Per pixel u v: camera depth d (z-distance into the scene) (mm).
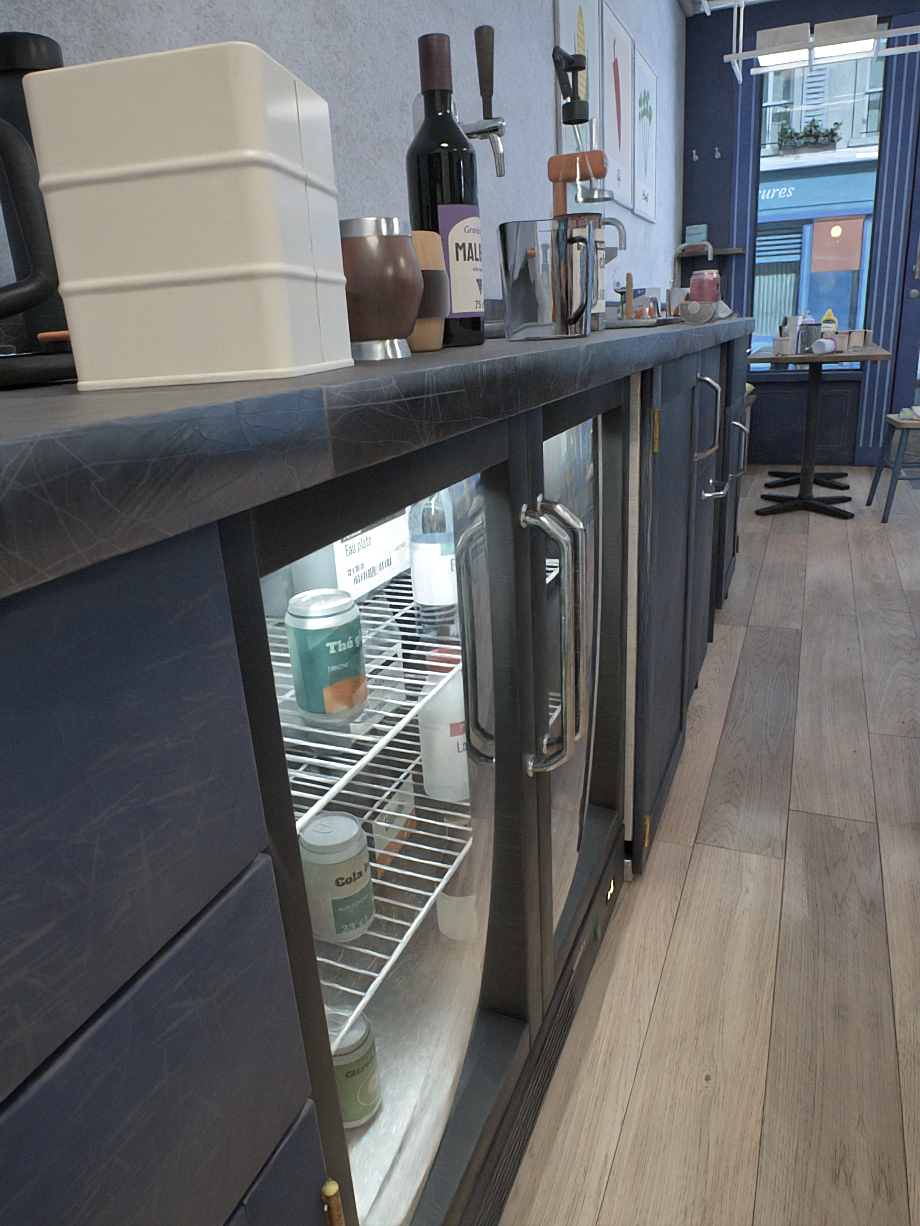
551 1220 872
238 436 283
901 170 4337
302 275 413
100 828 267
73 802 255
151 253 388
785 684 2112
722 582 2348
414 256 606
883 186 4394
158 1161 304
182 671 297
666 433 1268
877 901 1318
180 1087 314
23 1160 246
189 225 381
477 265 842
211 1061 331
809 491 3902
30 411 294
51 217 391
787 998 1142
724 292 4892
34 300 610
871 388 4754
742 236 4761
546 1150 950
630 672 1254
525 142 2298
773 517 3818
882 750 1768
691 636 1743
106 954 273
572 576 726
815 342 3469
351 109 1463
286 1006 380
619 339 807
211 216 378
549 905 937
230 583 364
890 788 1626
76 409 286
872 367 4715
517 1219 875
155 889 293
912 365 4645
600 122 2950
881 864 1406
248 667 381
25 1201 248
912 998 1124
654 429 1128
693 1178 906
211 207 376
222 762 323
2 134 570
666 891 1378
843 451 4947
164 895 297
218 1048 334
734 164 4651
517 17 2165
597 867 1178
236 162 367
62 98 370
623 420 1085
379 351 615
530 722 806
